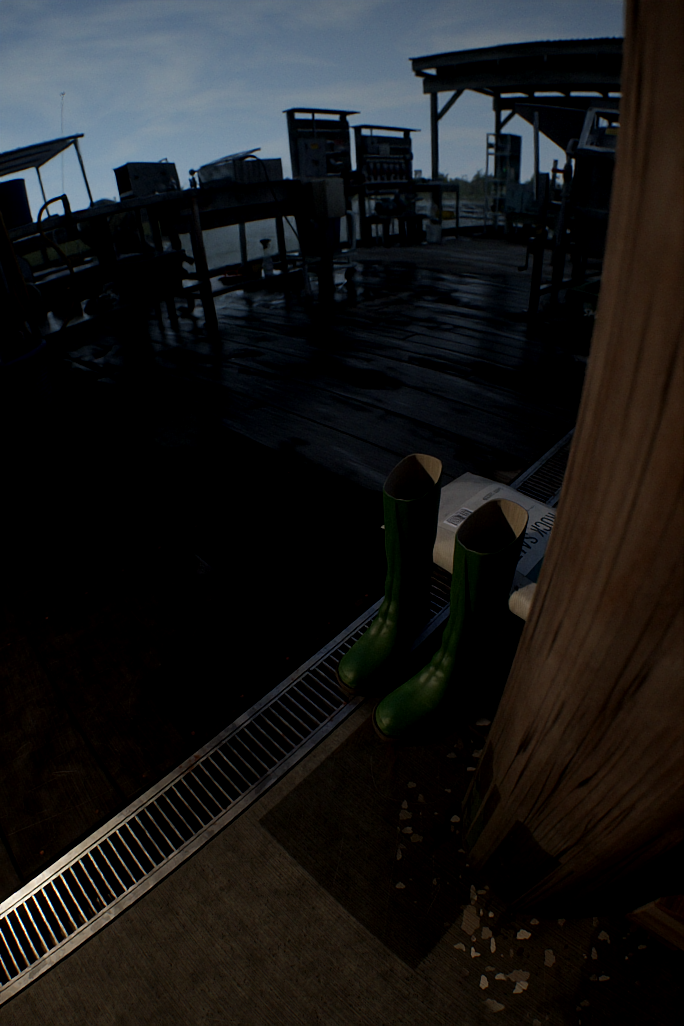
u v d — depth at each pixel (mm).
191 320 3307
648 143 155
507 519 753
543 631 367
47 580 1223
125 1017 495
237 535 1313
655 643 246
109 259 3960
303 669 972
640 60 138
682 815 291
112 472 1643
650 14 119
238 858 690
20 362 1796
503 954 553
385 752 823
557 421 1721
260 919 616
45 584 1211
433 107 5593
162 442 1782
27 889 630
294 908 629
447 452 1576
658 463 204
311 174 4844
